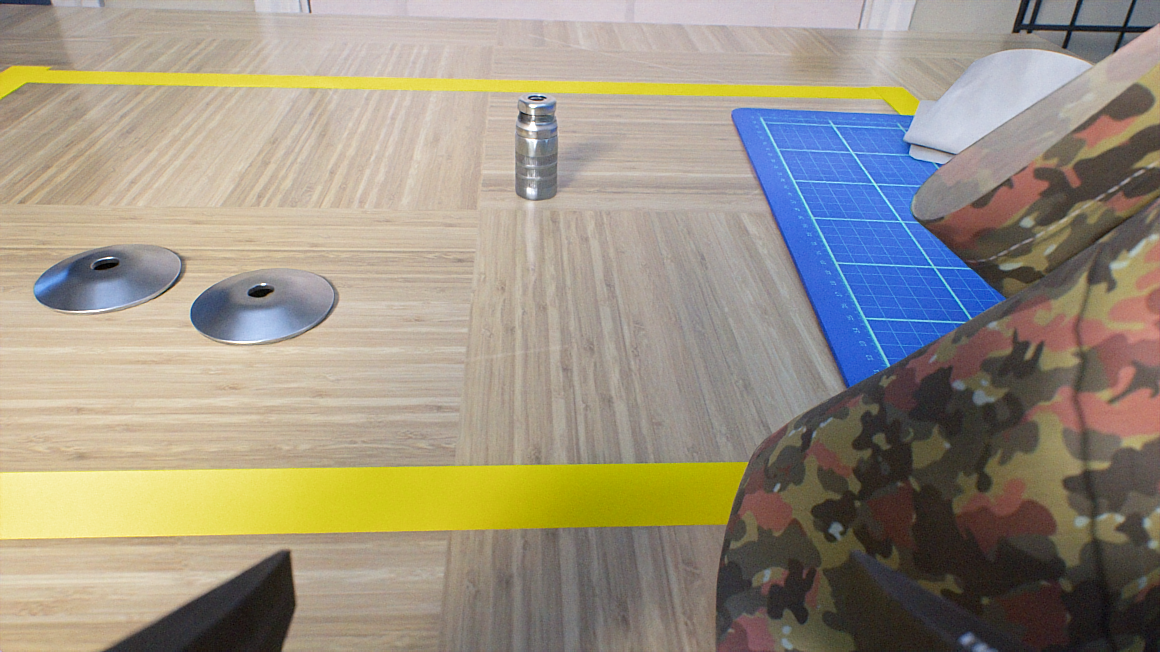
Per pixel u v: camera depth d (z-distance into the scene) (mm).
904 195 467
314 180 458
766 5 1100
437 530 250
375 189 452
